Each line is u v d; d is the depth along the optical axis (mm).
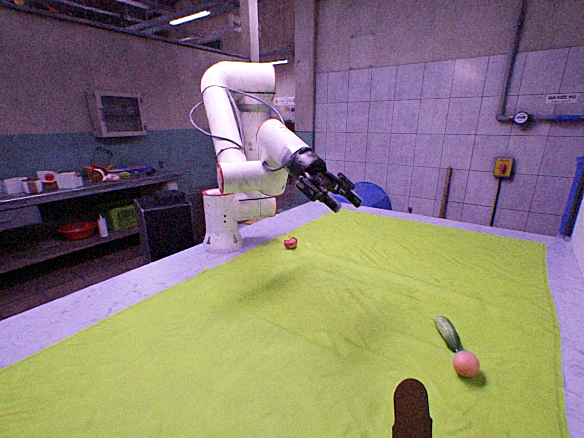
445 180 2343
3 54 2696
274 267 1006
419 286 876
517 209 2152
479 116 2141
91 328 717
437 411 505
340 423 488
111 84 3432
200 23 9089
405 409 428
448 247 1151
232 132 844
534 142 2005
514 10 1904
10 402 529
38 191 2555
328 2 2544
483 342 662
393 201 2651
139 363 612
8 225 2383
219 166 773
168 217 2448
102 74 3343
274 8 7582
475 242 1196
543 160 2002
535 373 577
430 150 2378
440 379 569
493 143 2134
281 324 725
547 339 669
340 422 489
